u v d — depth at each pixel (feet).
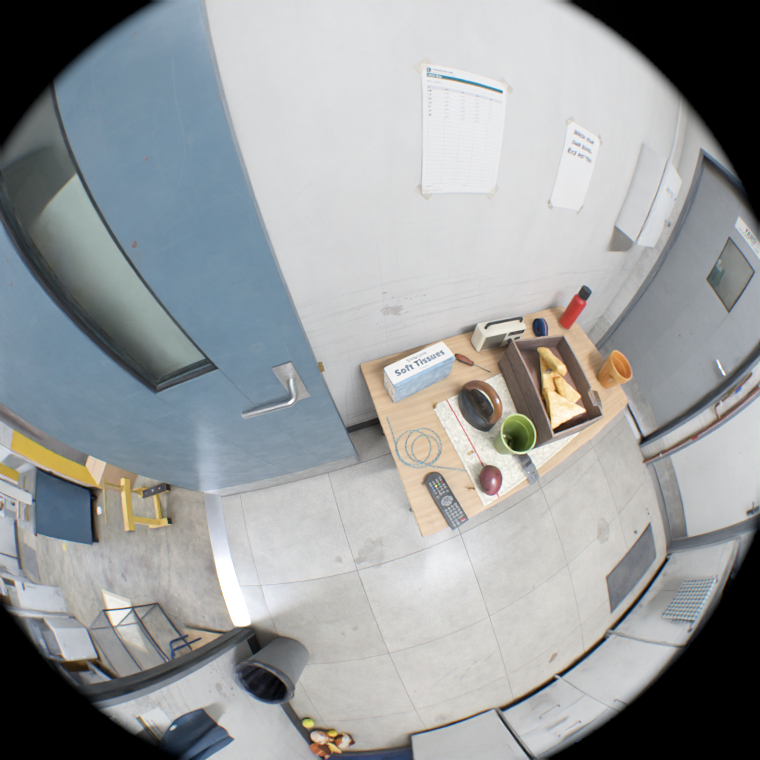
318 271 1.761
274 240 1.436
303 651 2.434
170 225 0.629
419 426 2.431
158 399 1.371
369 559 3.586
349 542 3.779
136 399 1.279
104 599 2.193
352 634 2.768
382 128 0.969
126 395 1.207
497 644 2.202
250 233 0.803
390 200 1.417
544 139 0.993
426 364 2.361
